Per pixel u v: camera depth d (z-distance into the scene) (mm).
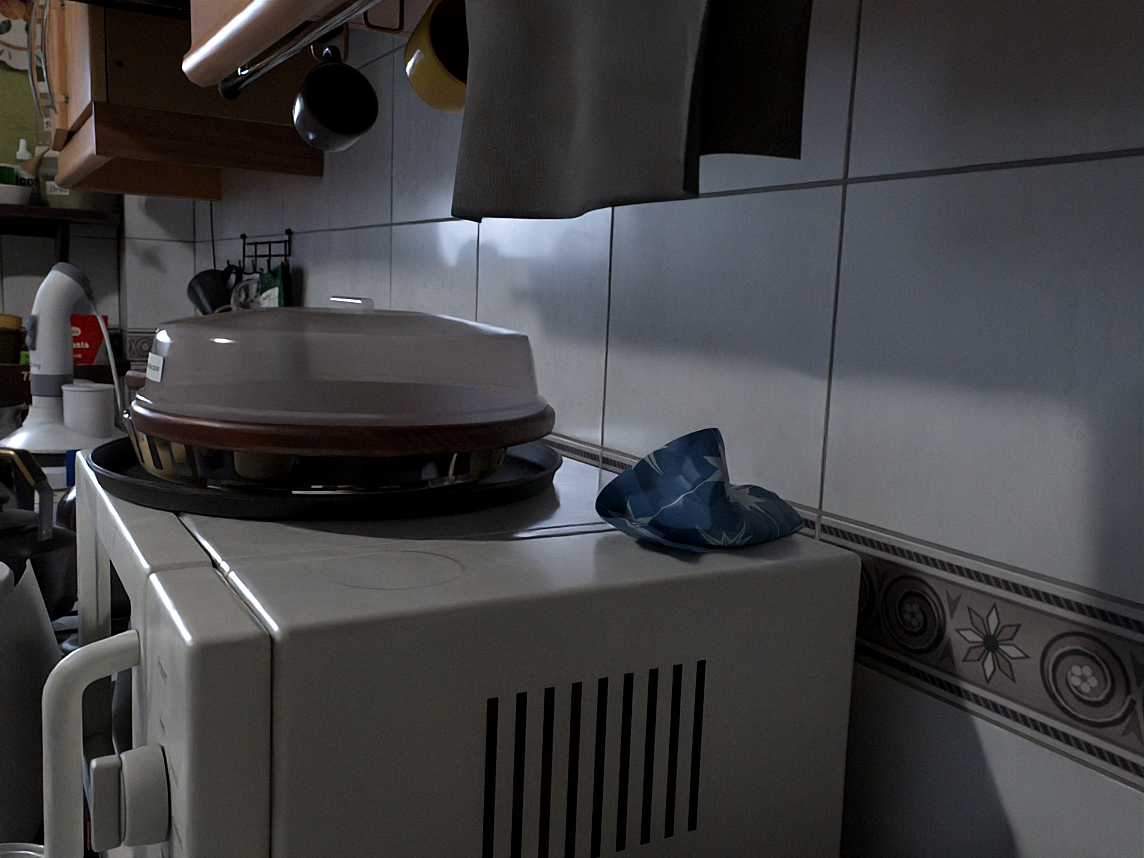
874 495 584
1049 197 485
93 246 2328
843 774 560
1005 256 506
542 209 392
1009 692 512
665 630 485
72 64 1498
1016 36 498
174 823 407
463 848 446
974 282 522
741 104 293
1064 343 481
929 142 544
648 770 491
